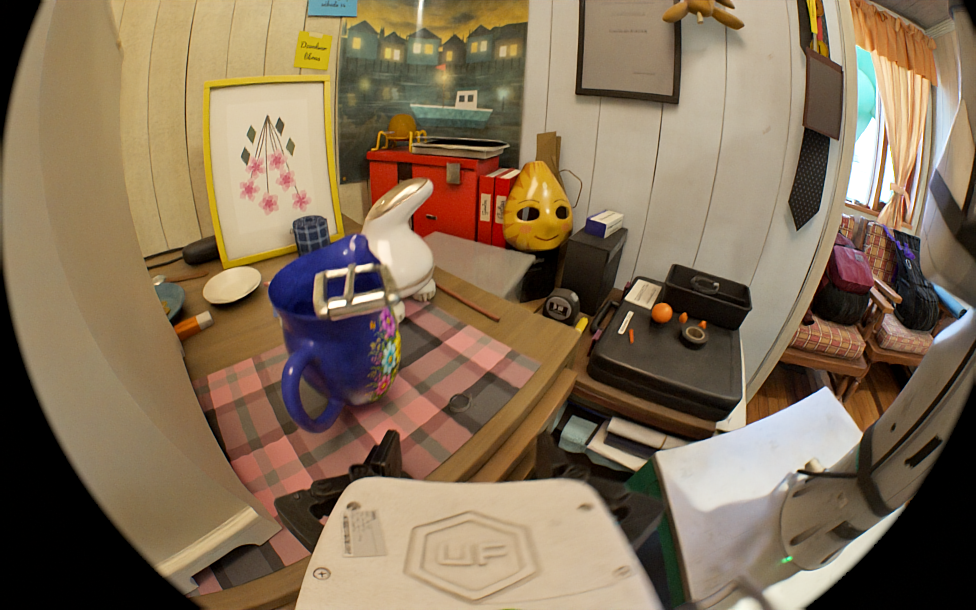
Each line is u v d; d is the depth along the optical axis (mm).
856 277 499
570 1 611
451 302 367
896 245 485
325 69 623
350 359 157
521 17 696
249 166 371
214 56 369
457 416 200
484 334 310
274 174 408
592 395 391
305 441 141
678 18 425
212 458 61
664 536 135
